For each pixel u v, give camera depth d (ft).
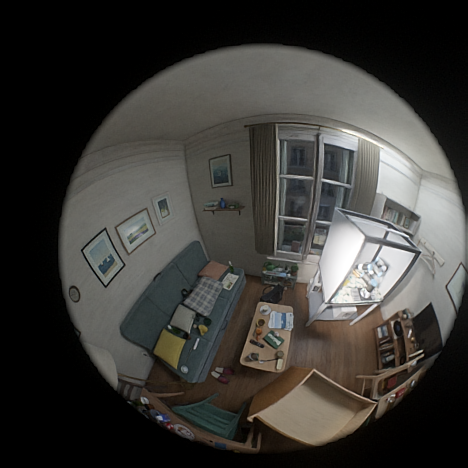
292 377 1.890
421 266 1.865
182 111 1.056
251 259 6.984
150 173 2.535
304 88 0.692
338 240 2.939
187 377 1.691
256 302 6.106
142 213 2.755
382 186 2.741
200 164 4.168
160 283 3.453
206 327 3.505
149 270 3.383
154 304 3.005
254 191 4.181
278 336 3.445
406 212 2.595
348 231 2.357
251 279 7.500
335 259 3.028
